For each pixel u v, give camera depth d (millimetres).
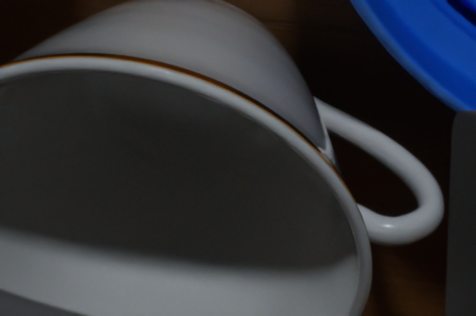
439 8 180
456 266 114
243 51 163
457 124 110
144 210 218
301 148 144
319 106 199
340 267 174
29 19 217
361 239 156
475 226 104
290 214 202
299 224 198
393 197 237
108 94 214
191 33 161
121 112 217
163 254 214
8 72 143
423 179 179
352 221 153
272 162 214
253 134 216
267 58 169
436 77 170
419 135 222
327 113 197
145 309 206
